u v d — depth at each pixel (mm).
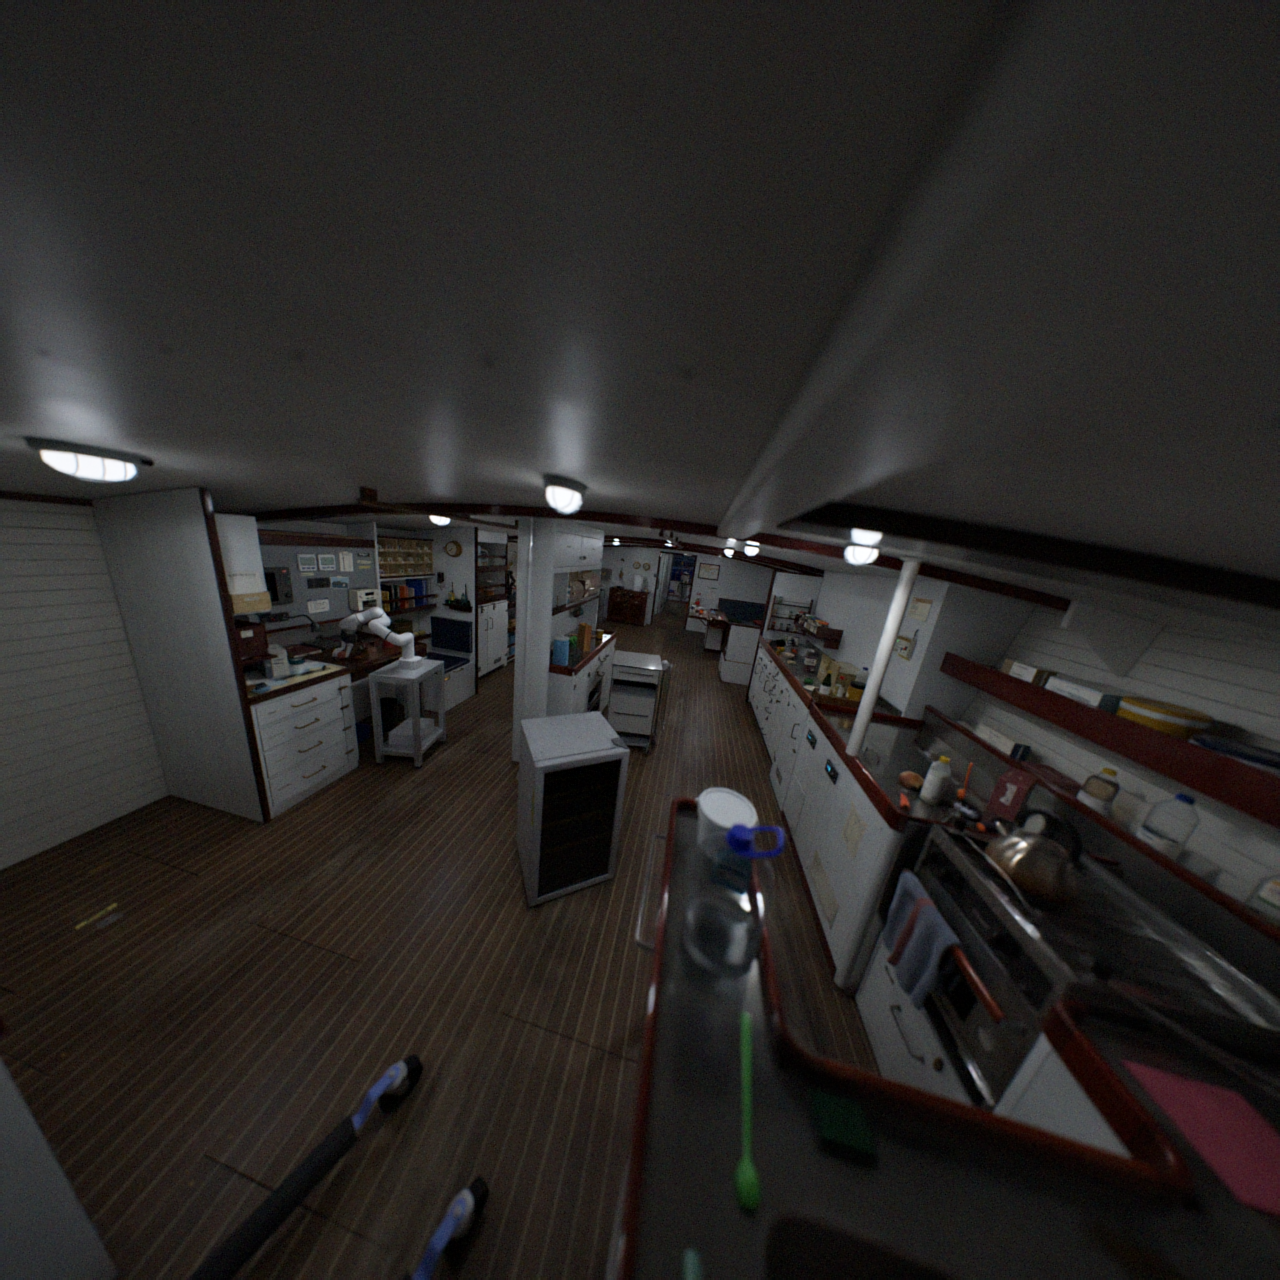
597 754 1703
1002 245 123
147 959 1414
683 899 957
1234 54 76
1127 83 82
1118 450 352
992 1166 572
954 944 1051
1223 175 97
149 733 2078
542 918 1740
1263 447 302
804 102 133
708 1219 497
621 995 1476
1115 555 714
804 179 159
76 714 1814
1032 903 1047
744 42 121
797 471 436
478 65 137
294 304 319
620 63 130
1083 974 816
